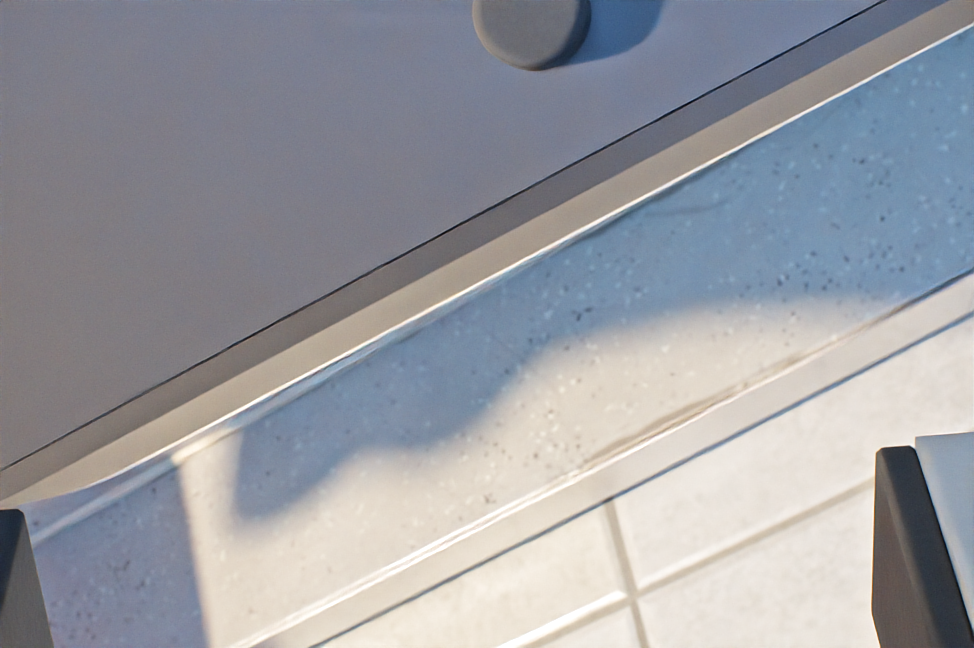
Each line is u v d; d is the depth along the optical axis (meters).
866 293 0.589
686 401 0.611
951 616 0.100
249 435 0.700
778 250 0.609
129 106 0.250
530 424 0.639
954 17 0.249
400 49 0.244
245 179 0.248
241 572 0.684
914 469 0.110
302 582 0.669
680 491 0.627
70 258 0.252
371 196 0.245
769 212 0.615
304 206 0.246
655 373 0.620
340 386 0.684
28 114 0.253
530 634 0.641
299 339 0.247
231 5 0.248
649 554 0.627
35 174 0.253
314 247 0.246
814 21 0.235
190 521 0.703
